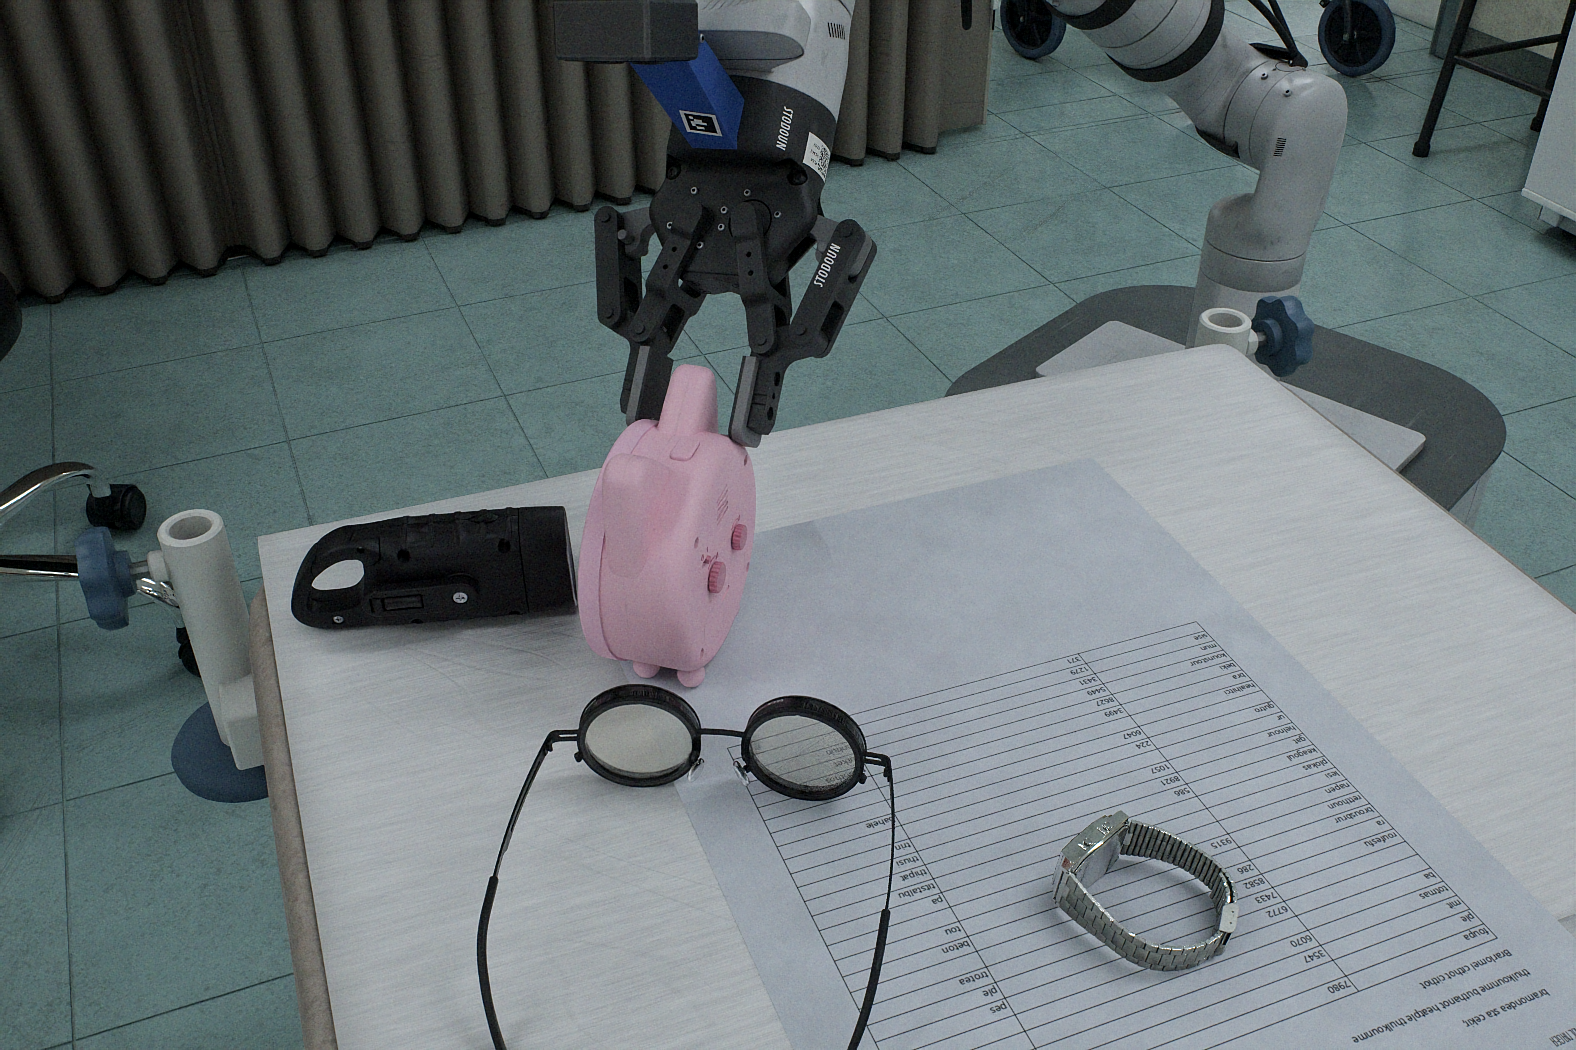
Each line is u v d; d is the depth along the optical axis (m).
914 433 0.853
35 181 2.186
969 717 0.658
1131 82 3.107
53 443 1.953
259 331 2.204
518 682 0.678
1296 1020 0.528
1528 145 2.825
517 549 0.683
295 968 0.562
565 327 2.210
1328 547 0.762
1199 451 0.837
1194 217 2.537
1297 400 0.883
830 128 0.671
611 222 0.689
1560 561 1.732
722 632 0.680
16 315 1.382
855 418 0.871
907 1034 0.524
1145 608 0.721
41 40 2.071
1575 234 2.435
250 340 2.180
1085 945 0.556
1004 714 0.660
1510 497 1.841
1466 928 0.561
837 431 0.853
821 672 0.683
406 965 0.549
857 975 0.545
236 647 0.836
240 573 1.717
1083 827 0.604
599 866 0.588
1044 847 0.596
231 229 2.399
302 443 1.947
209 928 1.295
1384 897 0.573
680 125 0.639
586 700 0.668
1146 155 2.770
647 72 0.605
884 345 2.163
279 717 0.662
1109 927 0.545
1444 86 2.689
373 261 2.399
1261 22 3.459
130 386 2.072
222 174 2.343
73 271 2.301
